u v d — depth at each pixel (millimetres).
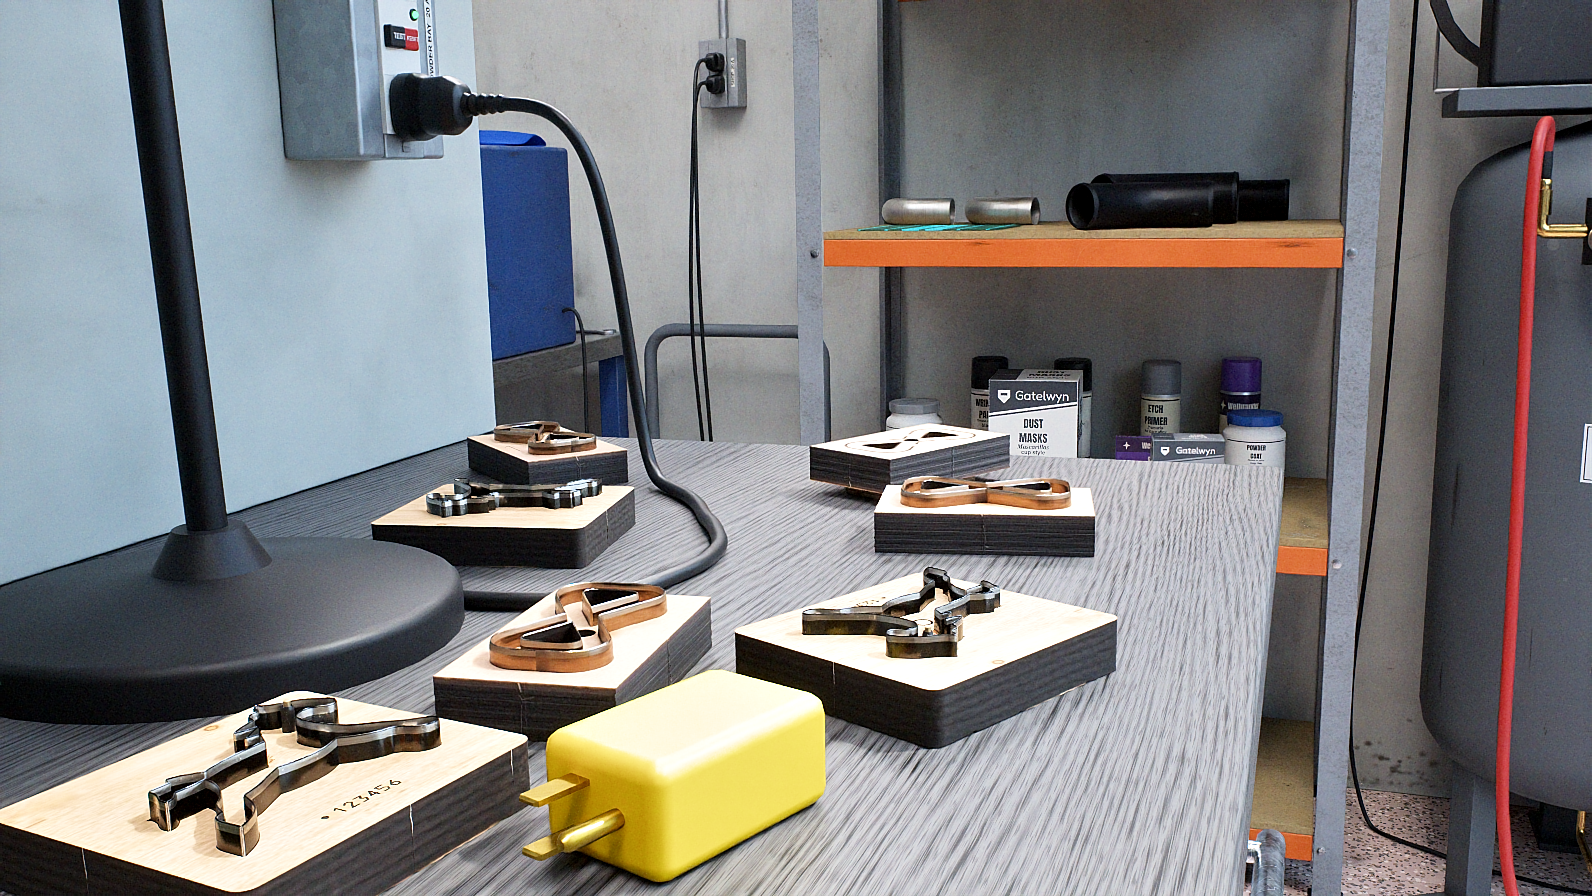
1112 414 2553
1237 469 774
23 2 580
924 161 2580
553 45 2771
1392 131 2324
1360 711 2506
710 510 699
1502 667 1803
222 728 379
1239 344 2461
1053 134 2498
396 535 606
